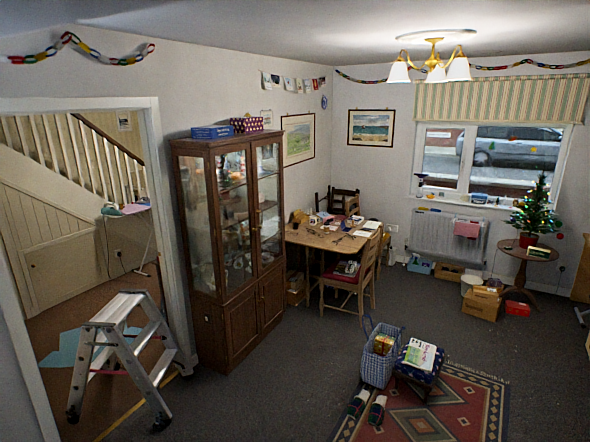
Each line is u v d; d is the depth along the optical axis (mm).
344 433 2230
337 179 4652
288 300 3637
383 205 4435
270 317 3092
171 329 2688
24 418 1761
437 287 3915
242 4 1379
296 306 3602
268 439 2204
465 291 3678
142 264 4340
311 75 3816
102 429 2289
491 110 3516
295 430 2261
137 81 2028
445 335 3131
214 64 2537
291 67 3441
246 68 2853
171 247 2419
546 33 2159
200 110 2485
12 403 1703
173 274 2484
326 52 2911
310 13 1545
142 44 2021
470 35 2115
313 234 3490
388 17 1649
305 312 3499
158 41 2109
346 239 3354
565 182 3433
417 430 2242
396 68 2205
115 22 1662
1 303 1588
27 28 837
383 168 4300
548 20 1775
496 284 3703
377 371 2514
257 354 2936
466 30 1977
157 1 625
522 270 3488
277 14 1554
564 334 3120
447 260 4229
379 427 2267
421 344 2627
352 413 2324
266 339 3117
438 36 2050
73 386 2271
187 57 2316
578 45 2729
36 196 3364
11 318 1632
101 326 2088
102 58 1787
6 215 3182
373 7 1458
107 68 1865
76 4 636
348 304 3622
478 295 3334
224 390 2580
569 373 2685
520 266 3501
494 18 1708
